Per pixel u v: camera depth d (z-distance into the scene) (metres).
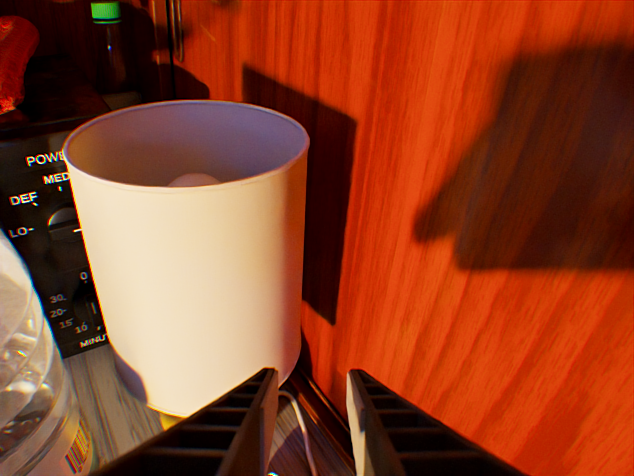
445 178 0.204
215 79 0.443
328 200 0.323
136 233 0.198
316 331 0.397
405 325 0.258
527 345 0.187
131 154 0.286
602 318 0.155
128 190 0.185
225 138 0.306
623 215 0.140
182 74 0.527
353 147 0.281
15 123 0.336
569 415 0.177
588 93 0.139
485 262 0.196
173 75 0.680
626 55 0.126
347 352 0.358
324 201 0.328
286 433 0.395
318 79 0.294
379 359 0.292
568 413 0.177
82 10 0.564
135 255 0.205
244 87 0.391
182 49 0.498
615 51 0.128
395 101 0.239
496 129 0.174
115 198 0.190
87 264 0.392
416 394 0.267
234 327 0.237
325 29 0.273
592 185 0.147
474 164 0.188
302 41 0.297
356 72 0.259
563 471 0.186
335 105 0.285
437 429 0.083
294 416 0.411
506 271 0.188
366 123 0.264
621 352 0.152
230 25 0.383
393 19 0.223
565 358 0.173
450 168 0.199
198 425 0.084
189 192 0.187
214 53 0.429
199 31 0.447
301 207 0.245
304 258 0.379
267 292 0.240
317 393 0.419
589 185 0.148
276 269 0.238
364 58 0.250
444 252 0.217
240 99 0.405
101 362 0.445
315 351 0.410
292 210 0.232
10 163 0.314
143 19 0.547
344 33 0.259
